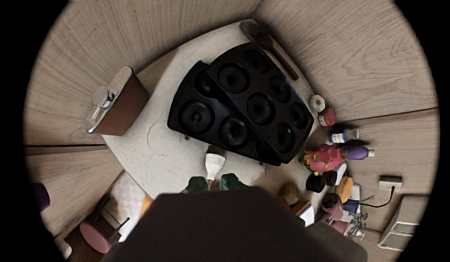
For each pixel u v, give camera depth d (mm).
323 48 233
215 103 227
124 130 176
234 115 238
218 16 221
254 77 231
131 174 185
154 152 204
